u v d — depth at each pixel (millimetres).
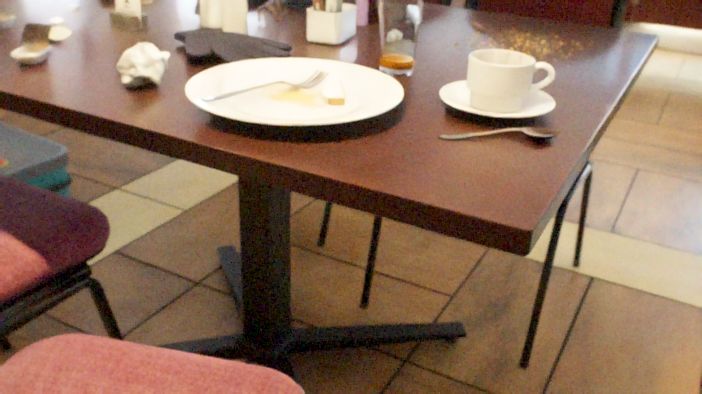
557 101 911
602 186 2475
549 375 1532
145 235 2022
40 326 1614
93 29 1179
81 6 1352
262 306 1427
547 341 1642
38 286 1066
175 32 1110
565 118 849
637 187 2480
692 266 1988
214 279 1825
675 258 2026
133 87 891
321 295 1778
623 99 996
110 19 1192
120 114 797
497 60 876
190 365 818
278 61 953
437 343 1618
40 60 976
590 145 784
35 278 1045
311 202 2268
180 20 1271
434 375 1515
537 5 1690
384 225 2139
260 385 789
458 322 1636
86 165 2459
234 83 884
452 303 1769
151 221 2101
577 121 841
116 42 1103
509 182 667
